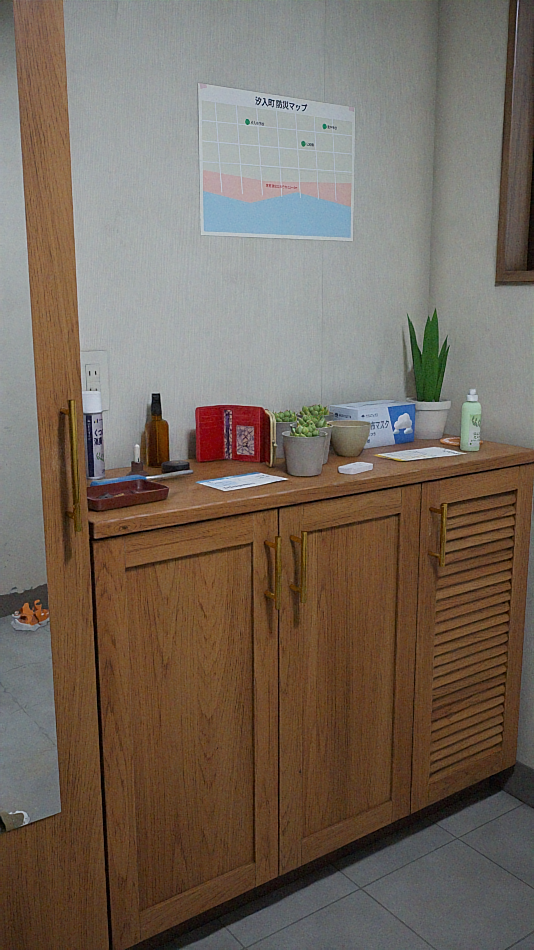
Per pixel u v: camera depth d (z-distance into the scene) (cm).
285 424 186.7
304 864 190.3
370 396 218.2
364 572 175.7
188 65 174.6
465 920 177.5
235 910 180.6
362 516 171.6
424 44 209.0
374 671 182.3
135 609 146.0
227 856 167.3
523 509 200.9
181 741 156.2
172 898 160.8
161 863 158.3
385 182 209.3
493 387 210.5
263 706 165.1
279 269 195.8
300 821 176.1
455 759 202.6
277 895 185.0
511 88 194.2
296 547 163.1
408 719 190.0
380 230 210.9
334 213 201.8
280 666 165.8
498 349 207.8
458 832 206.4
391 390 222.1
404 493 177.3
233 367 193.1
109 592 141.6
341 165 200.6
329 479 168.1
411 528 180.3
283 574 162.4
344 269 206.5
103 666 143.3
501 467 192.7
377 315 215.0
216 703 159.4
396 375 222.2
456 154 210.8
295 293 199.4
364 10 197.2
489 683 205.5
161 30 170.1
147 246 176.1
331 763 179.5
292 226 195.6
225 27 177.9
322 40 192.0
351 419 199.1
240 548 156.5
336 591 172.1
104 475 170.0
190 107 176.4
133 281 175.7
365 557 175.1
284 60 187.3
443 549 180.7
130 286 175.5
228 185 184.4
